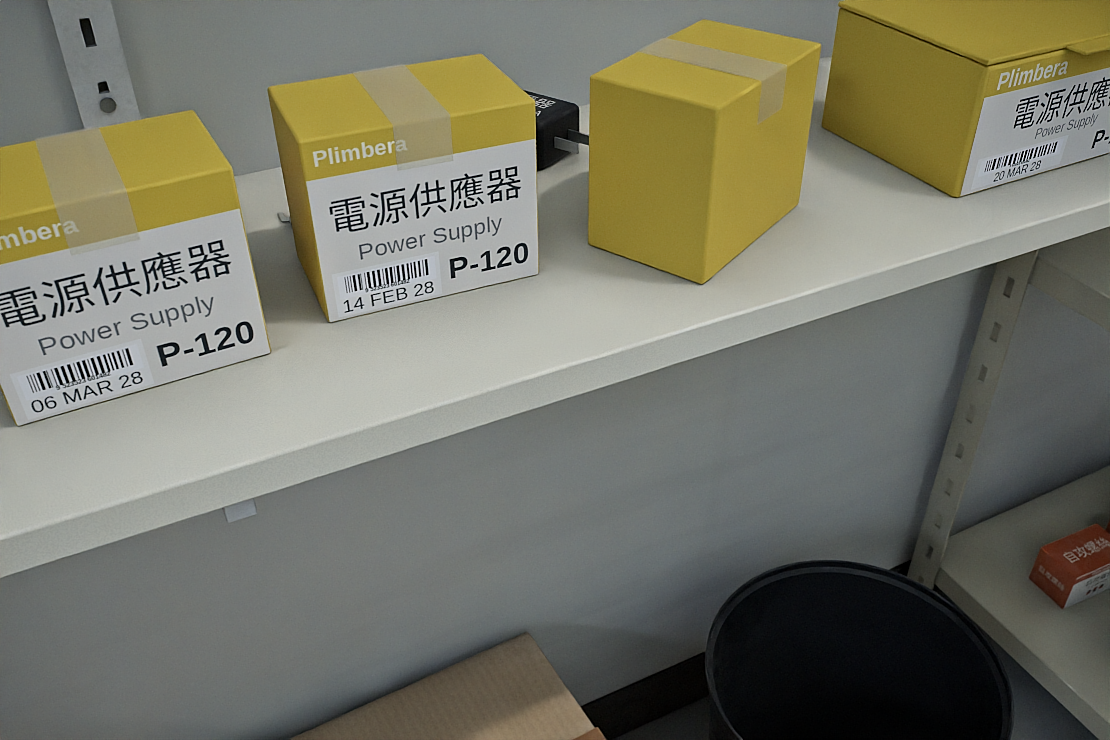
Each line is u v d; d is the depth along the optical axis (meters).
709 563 1.014
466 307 0.448
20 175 0.366
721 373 0.867
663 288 0.460
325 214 0.409
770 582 0.930
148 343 0.391
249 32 0.542
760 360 0.882
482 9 0.595
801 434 0.968
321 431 0.380
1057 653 1.031
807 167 0.561
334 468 0.386
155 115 0.542
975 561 1.134
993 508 1.234
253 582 0.752
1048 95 0.519
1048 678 1.022
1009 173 0.538
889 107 0.551
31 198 0.351
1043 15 0.541
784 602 0.952
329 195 0.406
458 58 0.461
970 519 1.222
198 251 0.381
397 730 0.820
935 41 0.510
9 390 0.373
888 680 0.978
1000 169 0.533
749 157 0.452
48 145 0.388
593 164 0.465
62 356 0.377
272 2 0.539
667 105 0.425
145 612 0.721
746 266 0.475
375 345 0.425
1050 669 1.016
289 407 0.392
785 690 1.022
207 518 0.701
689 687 1.117
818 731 1.054
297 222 0.451
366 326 0.437
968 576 1.117
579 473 0.853
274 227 0.510
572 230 0.505
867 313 0.915
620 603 0.981
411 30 0.582
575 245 0.492
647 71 0.445
